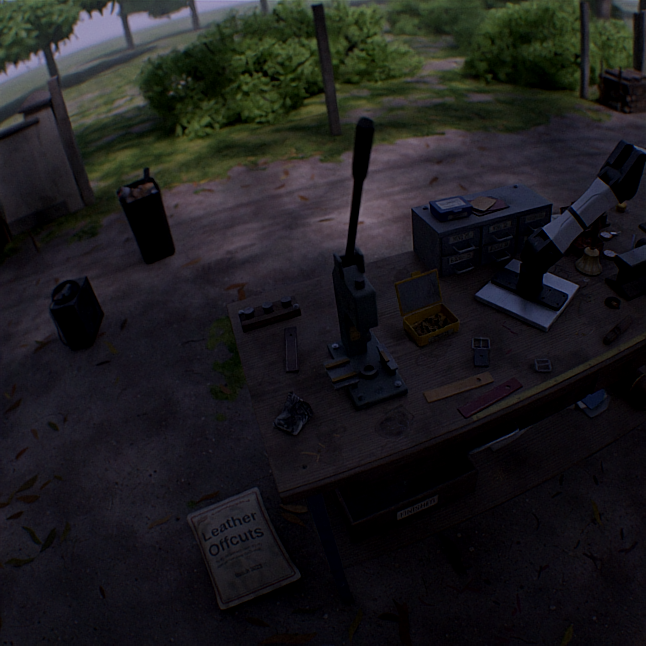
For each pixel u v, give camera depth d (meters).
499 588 1.308
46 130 3.811
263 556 1.449
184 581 1.466
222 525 1.532
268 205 3.679
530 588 1.281
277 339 1.156
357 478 0.851
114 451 1.970
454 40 9.399
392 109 5.449
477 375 0.974
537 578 1.302
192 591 1.434
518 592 1.281
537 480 1.353
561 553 1.351
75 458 1.952
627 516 1.385
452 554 1.436
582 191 3.302
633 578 1.195
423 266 1.313
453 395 0.948
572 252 1.269
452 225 1.198
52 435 2.075
